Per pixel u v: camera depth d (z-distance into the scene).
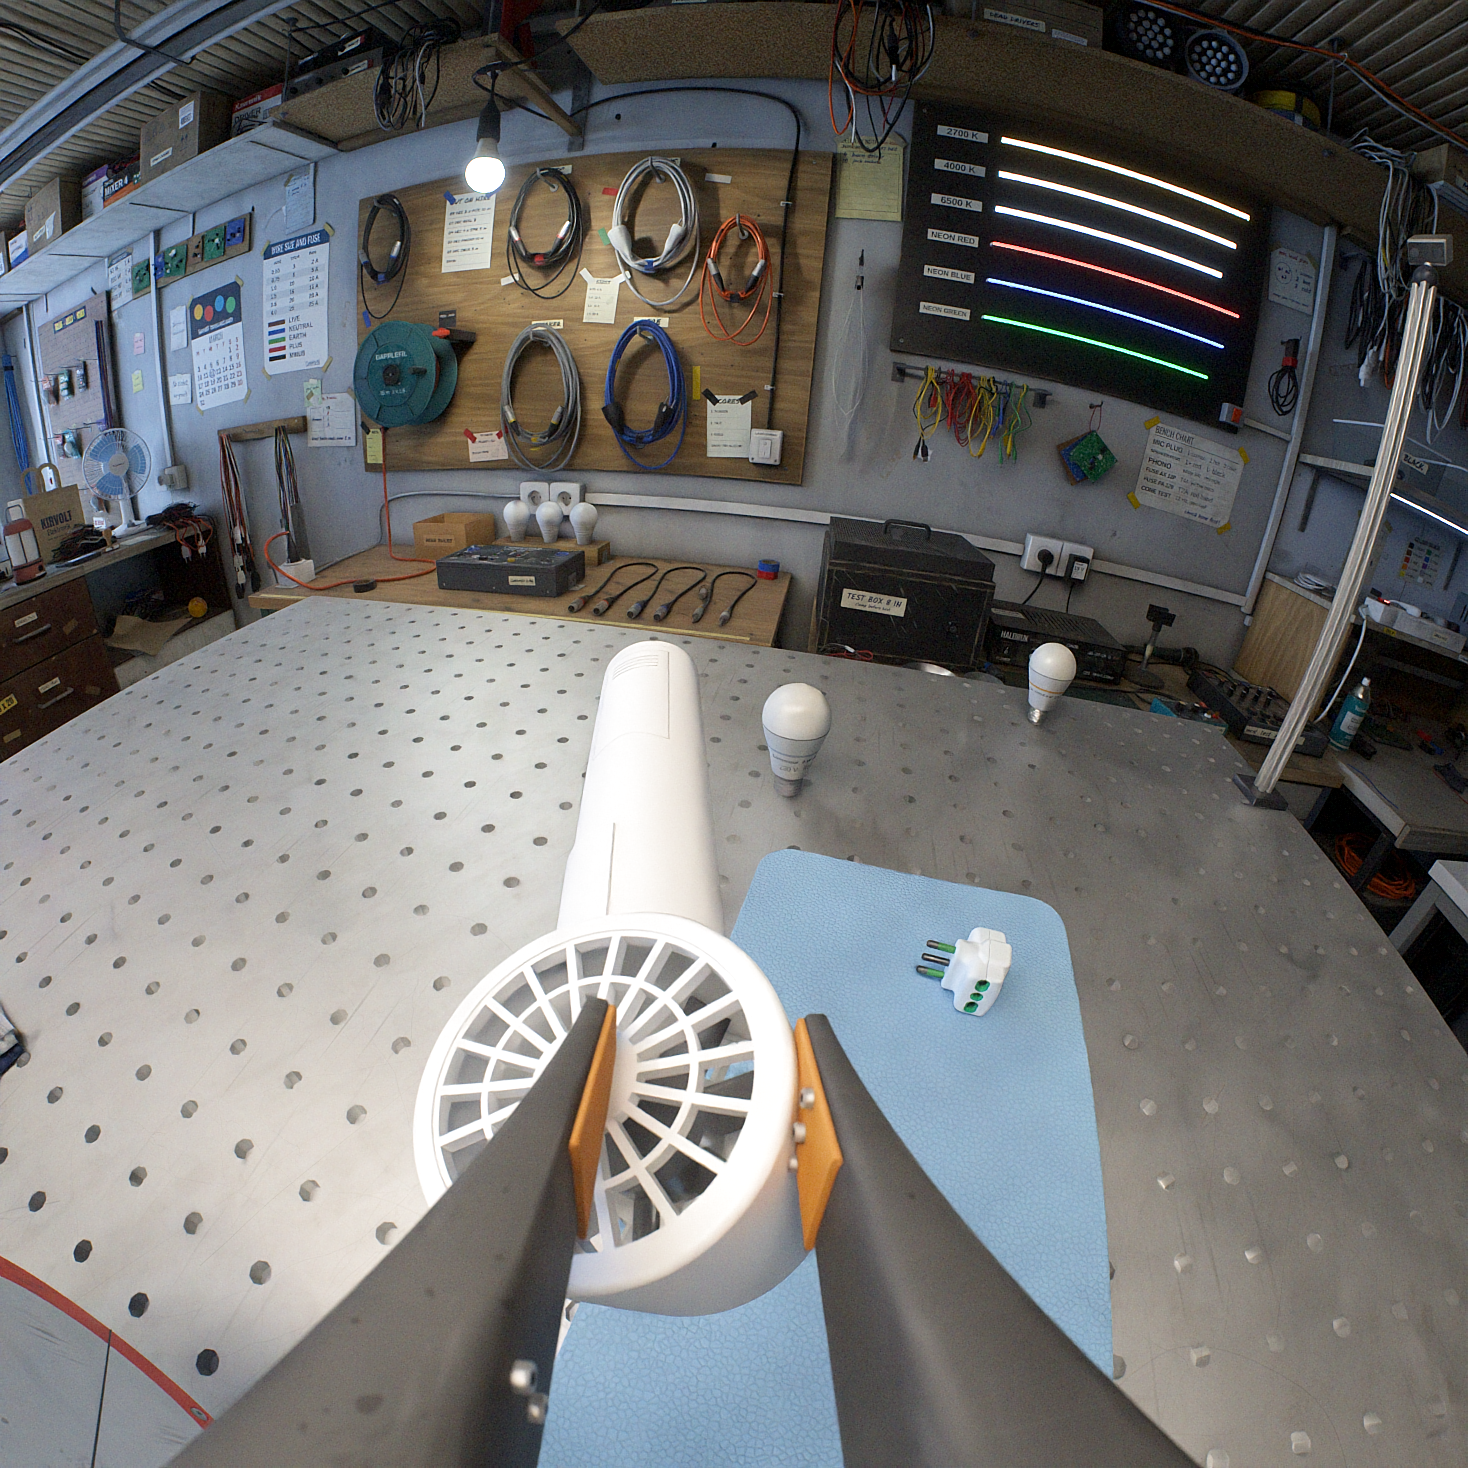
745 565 1.496
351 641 0.790
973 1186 0.246
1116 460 1.175
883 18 0.609
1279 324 0.954
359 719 0.601
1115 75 0.626
